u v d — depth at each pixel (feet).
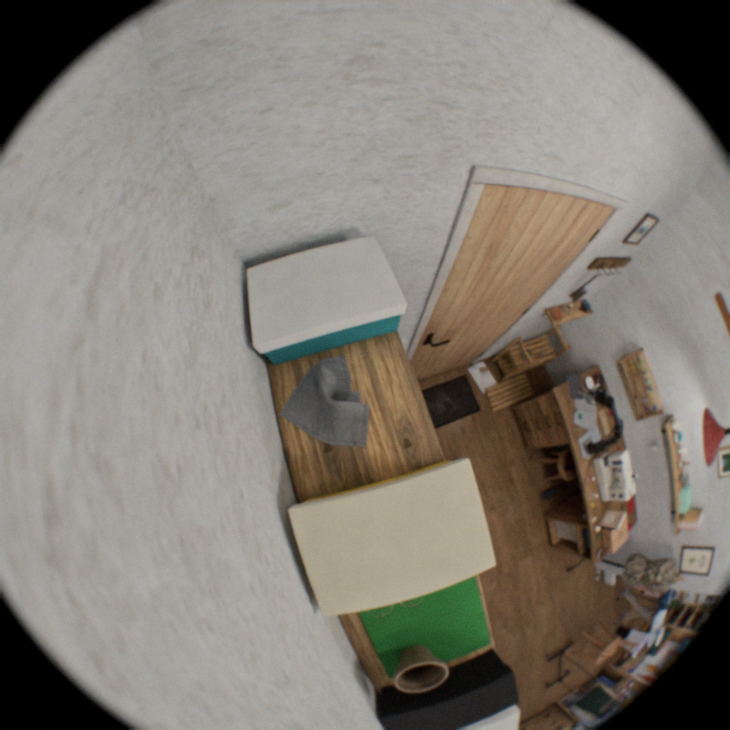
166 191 0.696
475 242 2.400
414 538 1.124
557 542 5.716
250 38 0.346
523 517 6.387
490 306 4.143
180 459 0.608
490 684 0.655
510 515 6.448
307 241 1.870
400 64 0.664
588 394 4.048
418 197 1.705
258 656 0.421
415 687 0.773
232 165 1.054
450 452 7.209
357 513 1.175
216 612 0.418
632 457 4.379
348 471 1.613
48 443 0.191
